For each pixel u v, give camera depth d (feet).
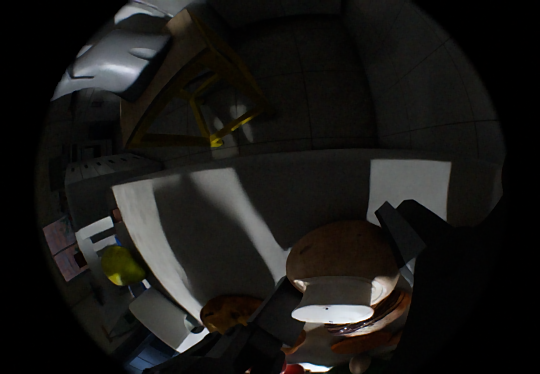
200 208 0.272
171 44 0.578
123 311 2.310
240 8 1.112
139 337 1.588
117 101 2.276
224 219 0.262
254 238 0.255
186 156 3.051
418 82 0.640
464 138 0.323
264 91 2.309
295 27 1.736
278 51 2.017
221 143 2.611
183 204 0.284
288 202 0.223
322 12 1.184
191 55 0.575
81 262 1.882
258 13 1.326
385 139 1.741
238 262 0.281
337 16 1.351
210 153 2.864
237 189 0.240
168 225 0.321
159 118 3.069
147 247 0.412
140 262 0.512
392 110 1.343
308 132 2.313
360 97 1.915
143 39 0.345
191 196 0.272
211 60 0.689
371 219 0.195
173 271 0.389
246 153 2.669
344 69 1.835
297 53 1.951
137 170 2.491
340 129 2.162
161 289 0.524
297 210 0.223
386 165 0.172
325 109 2.142
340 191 0.200
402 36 0.412
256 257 0.265
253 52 2.123
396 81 1.003
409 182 0.165
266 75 2.216
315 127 2.263
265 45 2.024
